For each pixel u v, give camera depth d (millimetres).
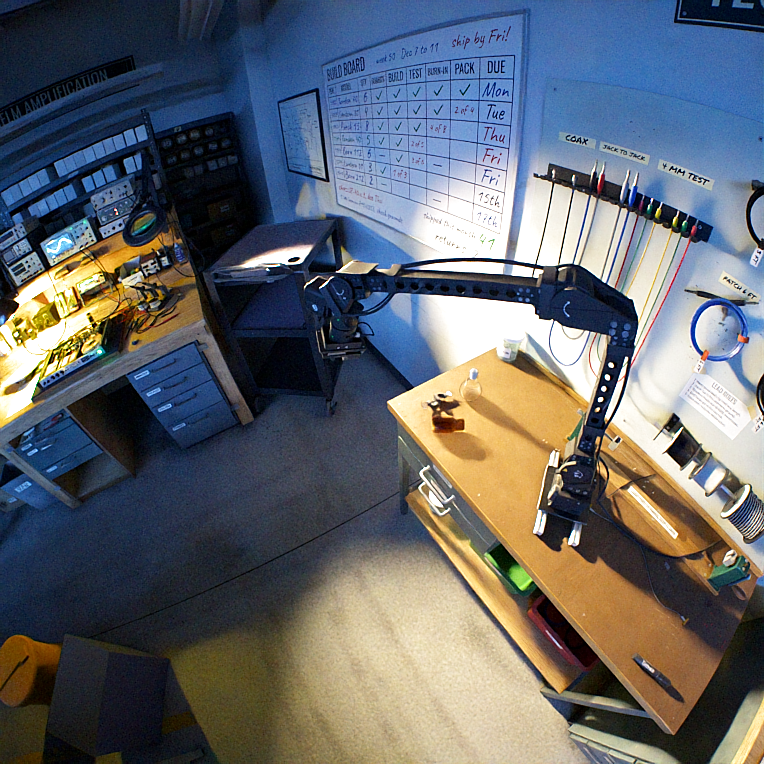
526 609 1095
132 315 1569
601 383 487
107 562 1420
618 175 559
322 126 1631
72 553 1421
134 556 1470
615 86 434
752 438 481
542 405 983
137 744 673
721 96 279
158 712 875
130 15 1473
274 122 2206
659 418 728
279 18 1339
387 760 841
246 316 1847
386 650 1202
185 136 2490
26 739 574
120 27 1507
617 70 417
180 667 1082
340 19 981
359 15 888
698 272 499
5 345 1317
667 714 345
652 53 332
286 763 817
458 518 933
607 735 596
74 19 1185
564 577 625
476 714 962
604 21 357
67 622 1114
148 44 1799
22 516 1543
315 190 2165
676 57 300
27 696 564
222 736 873
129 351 1327
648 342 688
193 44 2055
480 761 804
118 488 1782
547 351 1033
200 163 2876
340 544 1573
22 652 681
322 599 1377
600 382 487
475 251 1141
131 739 661
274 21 1403
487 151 859
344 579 1446
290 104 1819
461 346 1512
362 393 2286
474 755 828
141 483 1817
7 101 1281
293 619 1305
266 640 1226
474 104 788
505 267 1059
